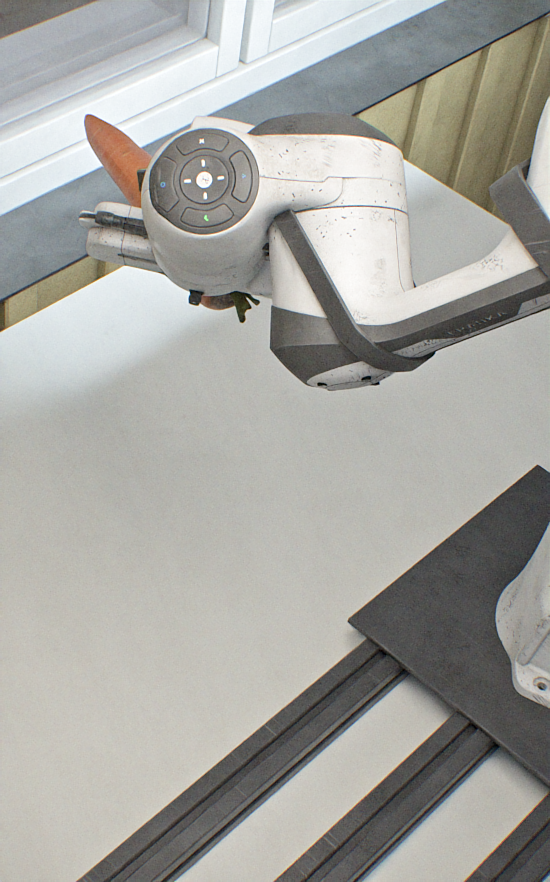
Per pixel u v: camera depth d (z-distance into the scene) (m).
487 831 1.239
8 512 1.413
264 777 1.201
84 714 1.268
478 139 2.356
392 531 1.459
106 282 1.665
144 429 1.513
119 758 1.242
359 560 1.428
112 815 1.204
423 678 1.283
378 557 1.433
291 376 1.596
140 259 1.158
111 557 1.391
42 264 1.660
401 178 0.985
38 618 1.331
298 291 0.961
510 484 1.525
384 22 2.104
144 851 1.148
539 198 0.852
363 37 2.084
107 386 1.550
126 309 1.638
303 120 0.977
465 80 2.239
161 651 1.324
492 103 2.356
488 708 1.270
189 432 1.518
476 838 1.233
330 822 1.226
